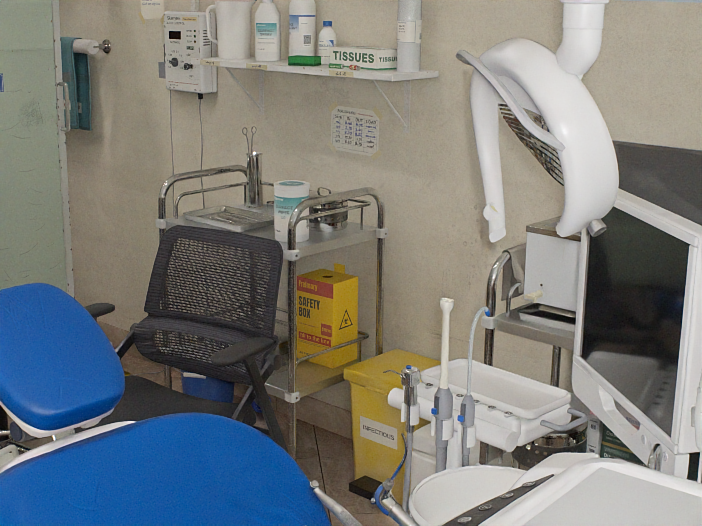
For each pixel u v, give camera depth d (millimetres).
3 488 1264
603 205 1352
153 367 4445
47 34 4150
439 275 3376
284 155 3748
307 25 3449
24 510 1269
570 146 1293
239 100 3852
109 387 1403
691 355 1368
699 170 2688
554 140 1287
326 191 3413
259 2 3694
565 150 1295
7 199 4150
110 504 1351
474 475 1694
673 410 1412
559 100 1295
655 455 1362
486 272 3250
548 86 1303
